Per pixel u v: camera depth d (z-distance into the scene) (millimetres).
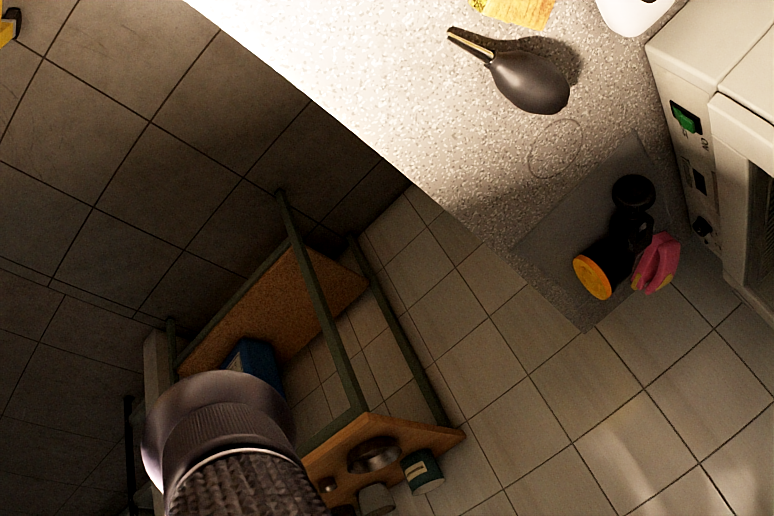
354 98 328
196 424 89
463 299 1279
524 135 408
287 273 1327
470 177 420
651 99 434
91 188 1192
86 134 1089
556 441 953
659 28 373
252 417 93
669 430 801
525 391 1053
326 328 1032
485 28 323
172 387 101
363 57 309
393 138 363
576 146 441
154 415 97
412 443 989
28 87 946
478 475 1038
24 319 1378
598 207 524
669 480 759
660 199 566
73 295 1398
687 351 839
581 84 389
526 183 451
